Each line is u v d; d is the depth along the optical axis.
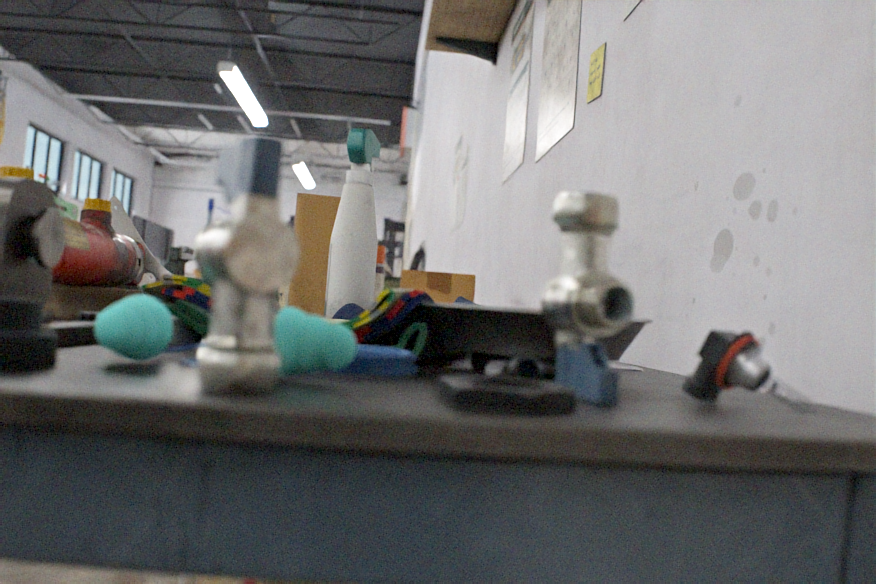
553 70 1.405
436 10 2.050
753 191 0.594
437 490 0.250
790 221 0.534
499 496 0.252
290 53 10.299
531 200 1.542
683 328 0.715
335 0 8.498
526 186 1.612
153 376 0.287
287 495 0.245
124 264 0.615
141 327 0.316
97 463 0.238
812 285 0.499
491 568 0.251
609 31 1.050
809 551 0.263
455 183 3.366
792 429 0.269
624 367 0.597
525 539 0.252
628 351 0.869
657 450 0.245
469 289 1.514
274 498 0.244
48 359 0.281
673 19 0.799
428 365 0.476
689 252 0.715
